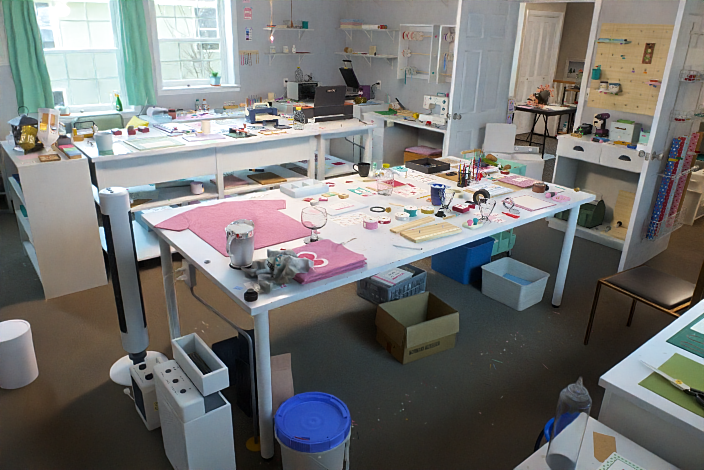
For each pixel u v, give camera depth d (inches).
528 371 112.20
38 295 137.51
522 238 184.47
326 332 124.72
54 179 128.05
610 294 146.33
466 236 99.43
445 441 92.49
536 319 132.66
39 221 128.83
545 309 137.56
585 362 115.69
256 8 250.16
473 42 192.73
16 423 93.45
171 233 97.10
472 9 186.98
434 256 156.41
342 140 270.42
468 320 131.46
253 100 264.28
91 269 140.54
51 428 92.63
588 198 125.05
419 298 124.46
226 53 254.68
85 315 128.85
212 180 168.67
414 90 255.15
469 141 209.54
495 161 164.39
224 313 131.65
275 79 268.29
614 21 175.40
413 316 125.57
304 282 78.91
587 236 184.83
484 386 107.14
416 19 244.37
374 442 91.89
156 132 163.81
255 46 255.91
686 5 128.20
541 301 141.61
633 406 53.75
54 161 127.48
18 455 86.51
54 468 84.27
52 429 92.41
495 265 146.87
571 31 395.00
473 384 107.67
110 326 124.53
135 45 217.34
